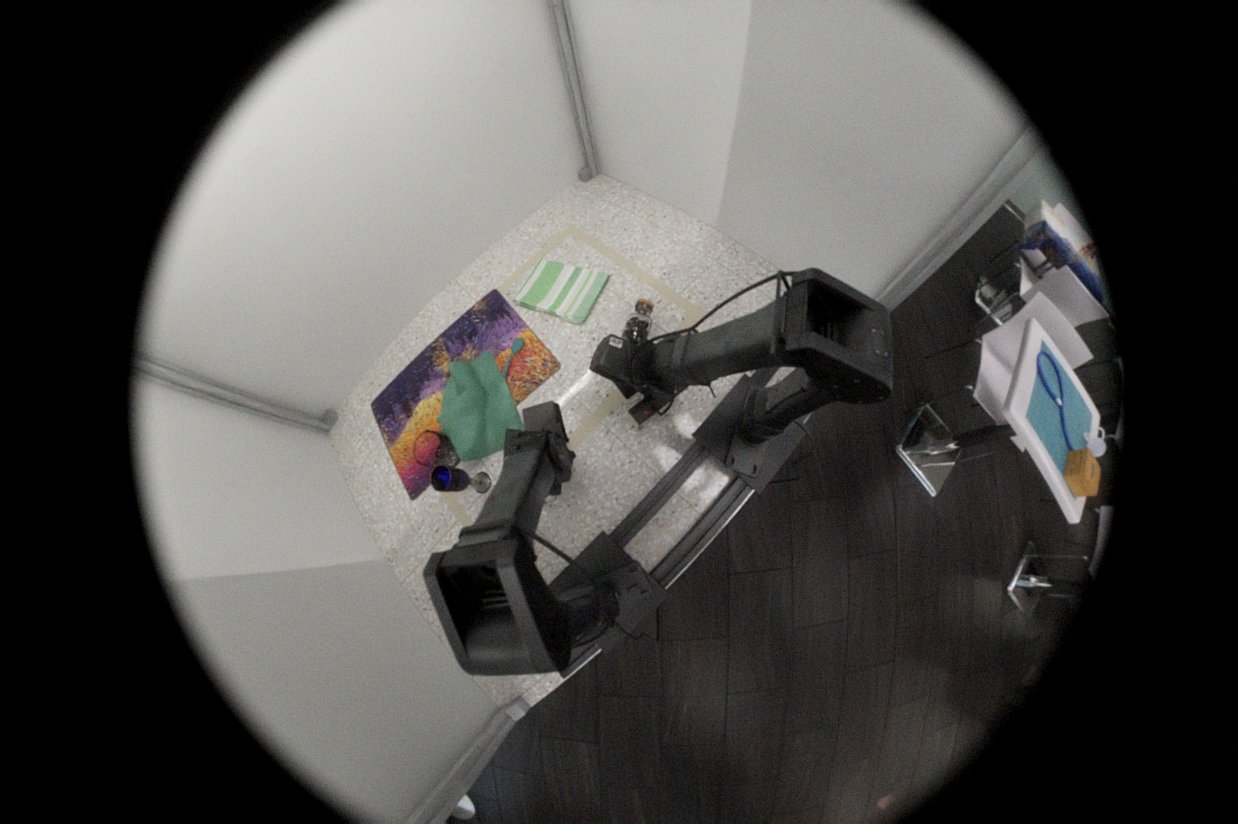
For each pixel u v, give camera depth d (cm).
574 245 85.9
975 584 99.2
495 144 65.4
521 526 23.8
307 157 34.5
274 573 34.4
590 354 74.7
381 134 43.2
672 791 89.8
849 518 121.9
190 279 27.0
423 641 53.5
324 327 62.0
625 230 85.8
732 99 45.9
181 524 21.8
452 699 45.6
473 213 77.0
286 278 46.3
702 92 48.5
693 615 118.3
